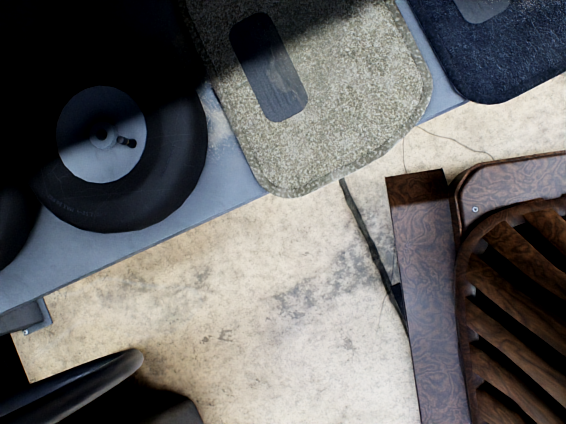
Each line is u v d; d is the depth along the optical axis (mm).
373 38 687
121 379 392
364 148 688
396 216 752
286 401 914
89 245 756
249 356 925
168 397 948
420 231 747
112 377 374
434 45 676
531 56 656
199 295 939
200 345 939
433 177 775
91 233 756
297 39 702
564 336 429
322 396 904
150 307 954
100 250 755
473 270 630
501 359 607
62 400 313
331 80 694
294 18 702
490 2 662
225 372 931
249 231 926
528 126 854
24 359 992
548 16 653
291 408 913
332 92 694
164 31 740
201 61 726
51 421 301
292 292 913
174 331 946
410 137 883
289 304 914
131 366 413
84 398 334
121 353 488
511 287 552
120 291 963
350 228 898
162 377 950
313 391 907
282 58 704
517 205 647
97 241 754
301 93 700
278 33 705
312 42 699
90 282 972
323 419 904
